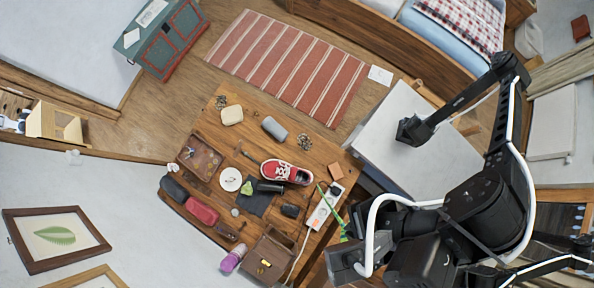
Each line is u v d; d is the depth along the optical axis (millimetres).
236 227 896
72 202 447
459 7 1135
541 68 1532
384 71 1793
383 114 872
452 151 850
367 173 1431
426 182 833
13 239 182
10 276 135
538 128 1443
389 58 1737
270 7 1894
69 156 565
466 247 177
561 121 1155
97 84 1375
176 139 1723
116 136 1733
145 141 1723
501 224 145
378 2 1310
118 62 1480
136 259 484
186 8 1473
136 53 1276
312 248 884
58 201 396
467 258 172
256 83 1771
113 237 485
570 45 1183
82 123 1759
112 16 1167
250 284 757
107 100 1565
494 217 147
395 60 1712
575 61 1009
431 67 1507
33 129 1079
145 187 925
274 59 1805
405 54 1569
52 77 925
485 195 155
